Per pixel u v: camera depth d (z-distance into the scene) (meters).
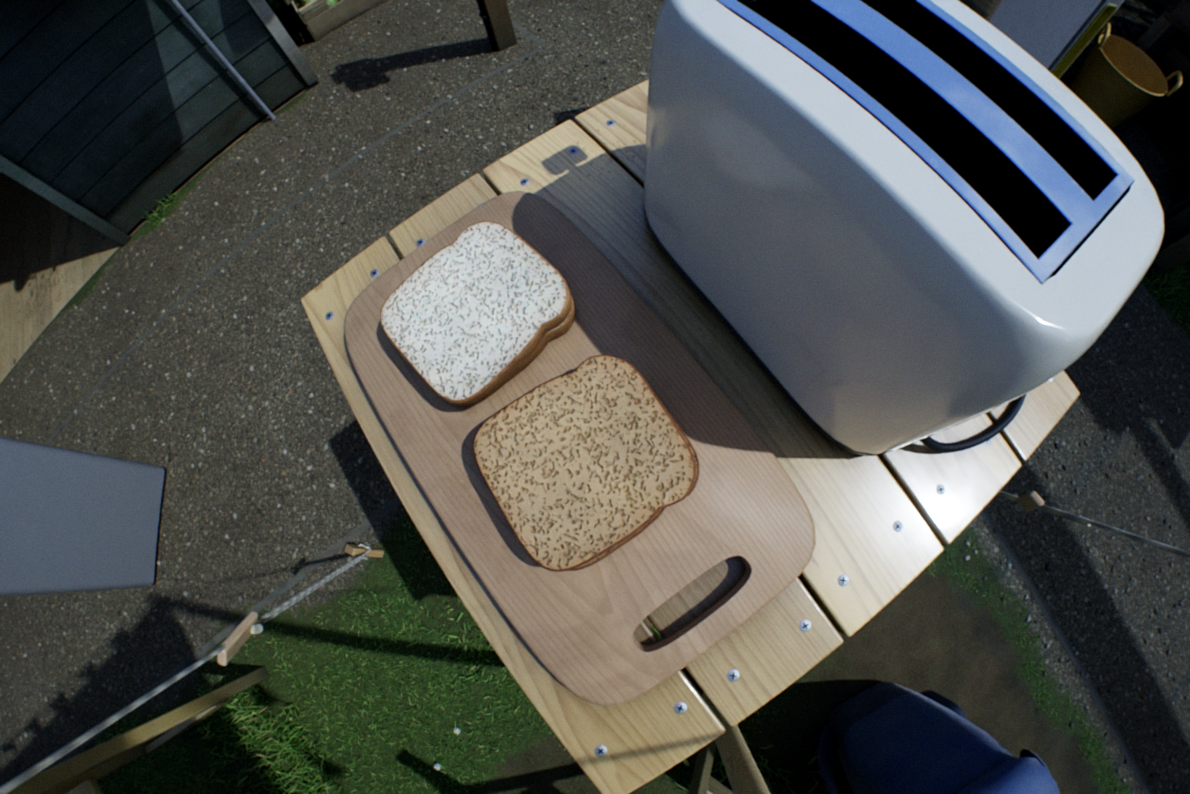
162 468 1.134
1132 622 0.850
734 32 0.164
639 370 0.315
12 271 1.487
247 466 1.133
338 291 0.369
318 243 1.274
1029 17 0.498
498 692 0.958
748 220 0.222
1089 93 1.118
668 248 0.329
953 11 0.164
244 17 1.100
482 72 1.384
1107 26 0.957
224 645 0.382
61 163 1.019
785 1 0.179
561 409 0.285
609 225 0.361
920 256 0.147
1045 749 0.811
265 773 0.919
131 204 1.314
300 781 0.935
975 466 0.298
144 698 0.253
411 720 0.962
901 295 0.164
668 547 0.289
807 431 0.314
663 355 0.316
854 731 0.756
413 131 1.344
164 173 1.326
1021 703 0.849
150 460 1.168
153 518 1.086
